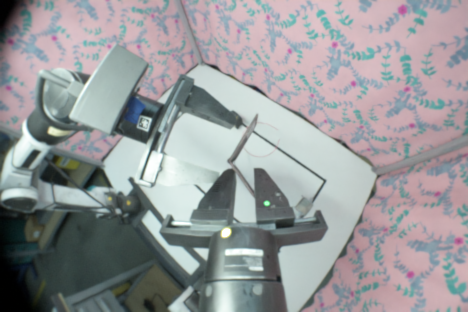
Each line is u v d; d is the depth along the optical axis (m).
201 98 0.180
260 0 0.319
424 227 0.221
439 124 0.246
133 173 0.536
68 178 0.180
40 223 0.711
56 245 0.852
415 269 0.179
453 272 0.110
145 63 0.093
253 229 0.098
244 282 0.064
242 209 0.495
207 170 0.172
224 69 0.709
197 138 0.596
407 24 0.168
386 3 0.169
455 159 0.219
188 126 0.618
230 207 0.132
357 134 0.500
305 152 0.573
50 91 0.083
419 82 0.228
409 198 0.318
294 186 0.524
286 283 0.395
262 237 0.095
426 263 0.166
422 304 0.121
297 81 0.485
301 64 0.415
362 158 1.107
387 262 0.250
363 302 0.221
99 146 0.517
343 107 0.436
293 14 0.299
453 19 0.106
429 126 0.270
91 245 0.935
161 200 0.499
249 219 0.482
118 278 0.504
